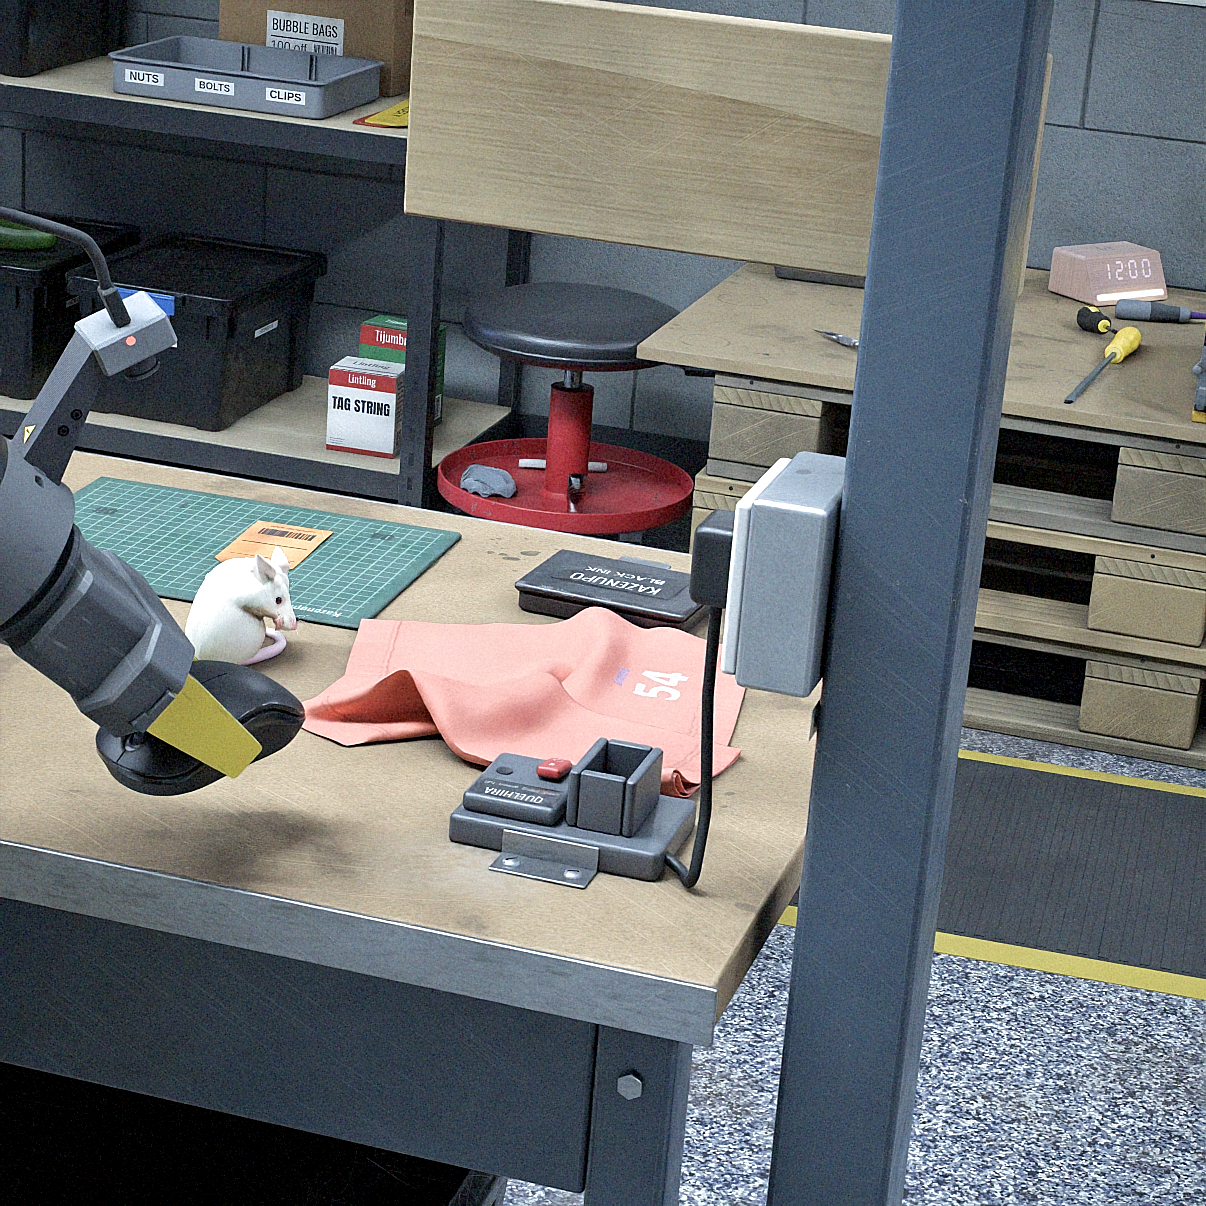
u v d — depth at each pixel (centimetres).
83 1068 143.8
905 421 125.7
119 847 138.3
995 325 123.6
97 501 187.8
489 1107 137.3
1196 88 418.5
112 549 178.9
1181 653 358.2
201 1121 190.7
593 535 436.0
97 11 449.3
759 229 131.4
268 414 449.5
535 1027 135.2
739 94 129.7
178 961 140.1
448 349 466.5
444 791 147.8
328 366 473.9
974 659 396.2
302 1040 139.3
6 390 447.2
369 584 176.3
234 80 416.8
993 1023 292.7
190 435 435.3
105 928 140.8
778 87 129.1
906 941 133.3
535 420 465.0
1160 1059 288.1
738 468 368.9
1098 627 360.4
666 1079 133.7
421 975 133.2
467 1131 138.1
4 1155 195.2
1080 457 389.9
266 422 445.2
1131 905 321.4
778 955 303.8
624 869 139.2
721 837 144.9
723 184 131.2
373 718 155.1
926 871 132.3
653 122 131.3
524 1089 136.4
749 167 130.6
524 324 402.9
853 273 130.7
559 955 131.0
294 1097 140.5
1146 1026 294.7
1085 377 368.5
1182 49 417.5
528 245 454.5
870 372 125.5
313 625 169.8
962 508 126.2
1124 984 303.3
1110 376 370.0
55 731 151.4
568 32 131.3
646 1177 135.6
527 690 155.7
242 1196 191.2
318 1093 140.0
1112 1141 271.6
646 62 130.6
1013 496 364.1
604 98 131.7
